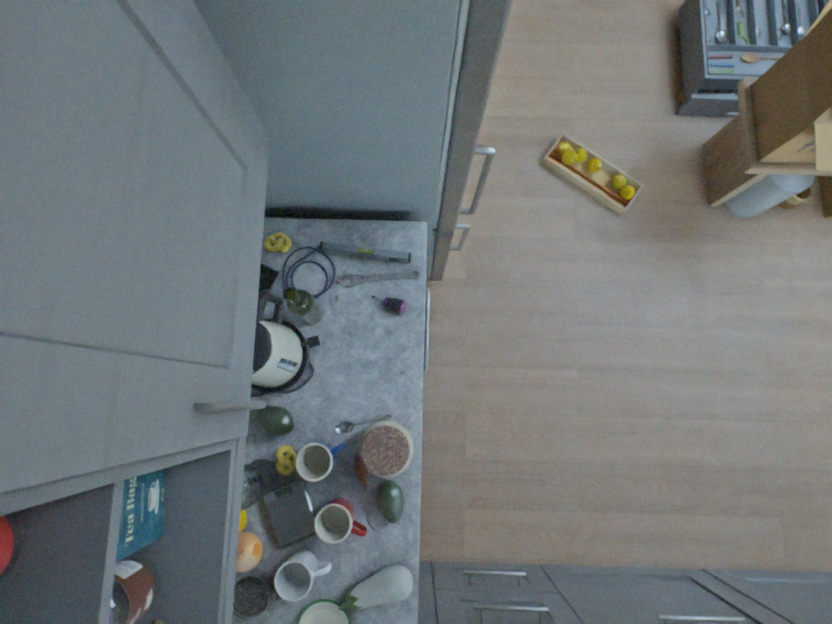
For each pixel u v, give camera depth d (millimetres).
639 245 2291
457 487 2128
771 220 2310
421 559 2084
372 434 1153
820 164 1606
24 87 347
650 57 2435
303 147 1039
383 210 1380
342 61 767
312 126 956
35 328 364
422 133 970
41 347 360
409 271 1338
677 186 2334
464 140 992
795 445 2156
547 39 2449
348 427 1274
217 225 689
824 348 2220
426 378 2198
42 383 362
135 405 484
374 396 1288
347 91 842
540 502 2119
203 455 701
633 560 2084
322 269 1339
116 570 720
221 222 702
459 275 2269
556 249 2288
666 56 2436
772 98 1800
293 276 1336
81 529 508
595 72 2423
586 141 2368
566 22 2463
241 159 755
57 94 379
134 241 488
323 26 695
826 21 1545
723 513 2113
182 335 594
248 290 801
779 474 2138
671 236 2298
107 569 506
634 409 2179
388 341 1310
